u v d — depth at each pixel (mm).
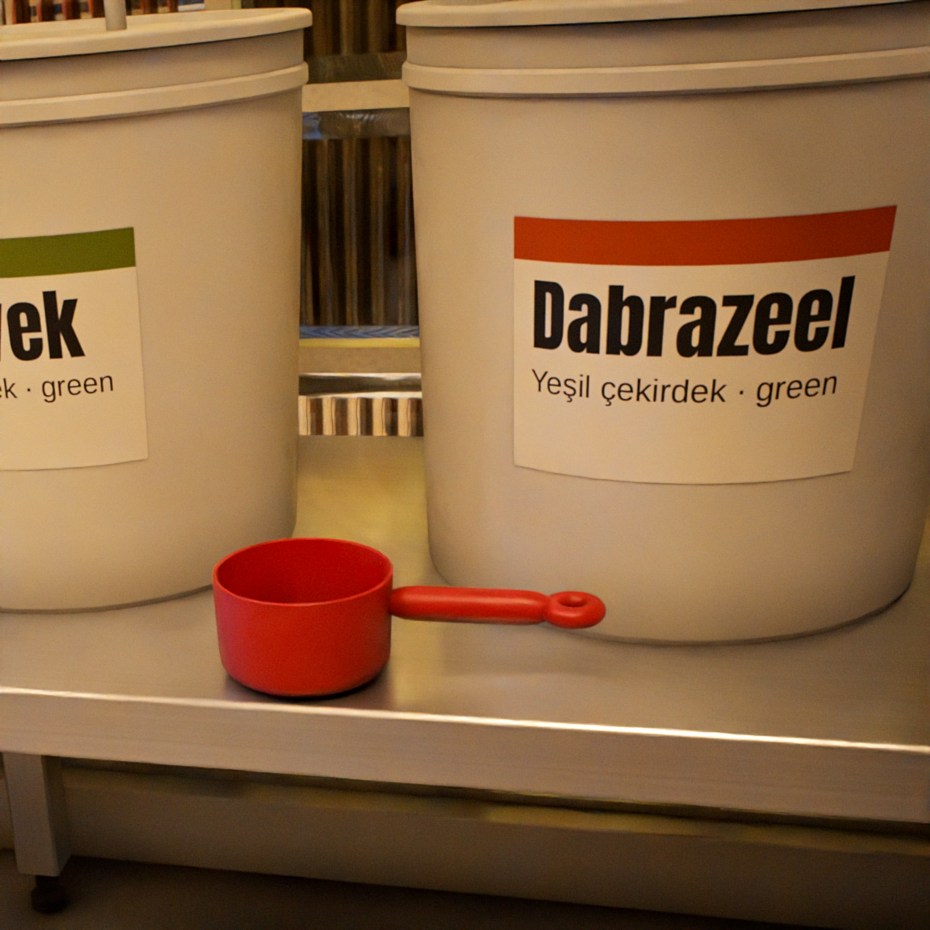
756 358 684
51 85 720
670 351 690
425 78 732
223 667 775
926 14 623
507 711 708
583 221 682
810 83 626
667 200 661
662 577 743
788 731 671
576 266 693
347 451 1098
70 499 820
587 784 702
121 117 733
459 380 779
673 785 690
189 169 760
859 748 658
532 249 705
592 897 1295
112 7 824
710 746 677
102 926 1324
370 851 1337
